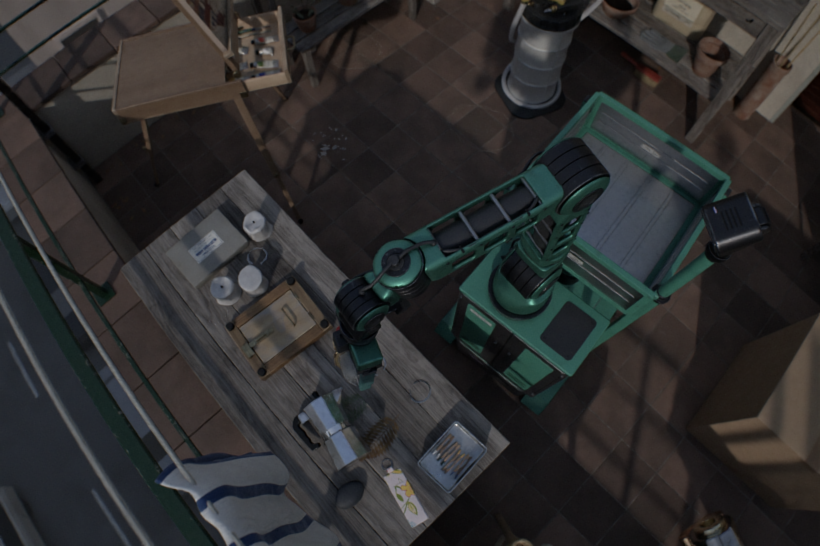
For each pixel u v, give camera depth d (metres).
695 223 1.332
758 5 1.783
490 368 1.937
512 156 2.523
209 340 1.437
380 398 1.369
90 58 2.137
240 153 2.561
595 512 1.897
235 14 1.856
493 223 0.792
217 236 1.520
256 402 1.369
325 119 2.630
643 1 2.575
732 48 2.447
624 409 2.047
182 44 1.833
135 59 1.813
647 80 2.680
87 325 0.546
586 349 1.368
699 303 2.214
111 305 1.681
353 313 0.772
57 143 2.172
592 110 1.487
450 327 2.048
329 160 2.532
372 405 1.363
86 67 2.118
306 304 1.443
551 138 2.562
